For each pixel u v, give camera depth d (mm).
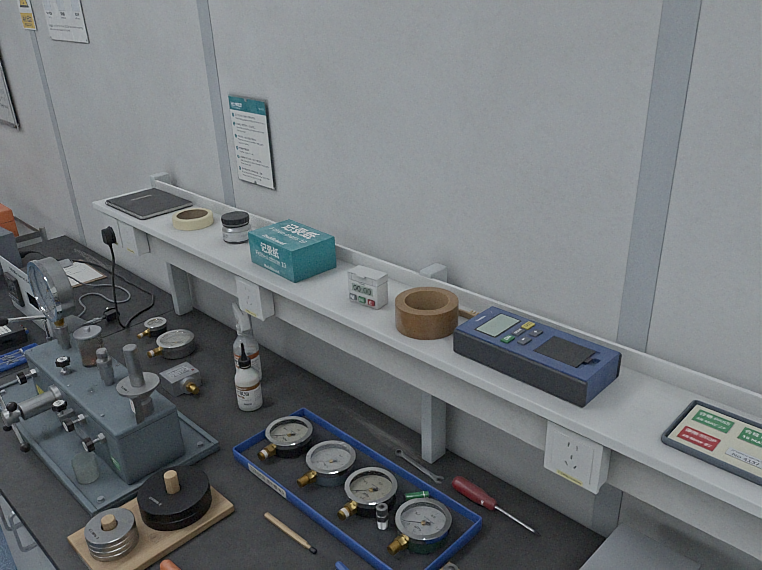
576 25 977
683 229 967
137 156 2131
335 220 1528
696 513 874
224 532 1309
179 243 1579
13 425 1501
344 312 1224
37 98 2569
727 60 853
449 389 1137
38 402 1532
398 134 1300
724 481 799
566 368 948
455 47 1139
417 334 1122
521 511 1332
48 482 1456
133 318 2140
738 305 947
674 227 975
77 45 2168
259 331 1952
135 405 1371
